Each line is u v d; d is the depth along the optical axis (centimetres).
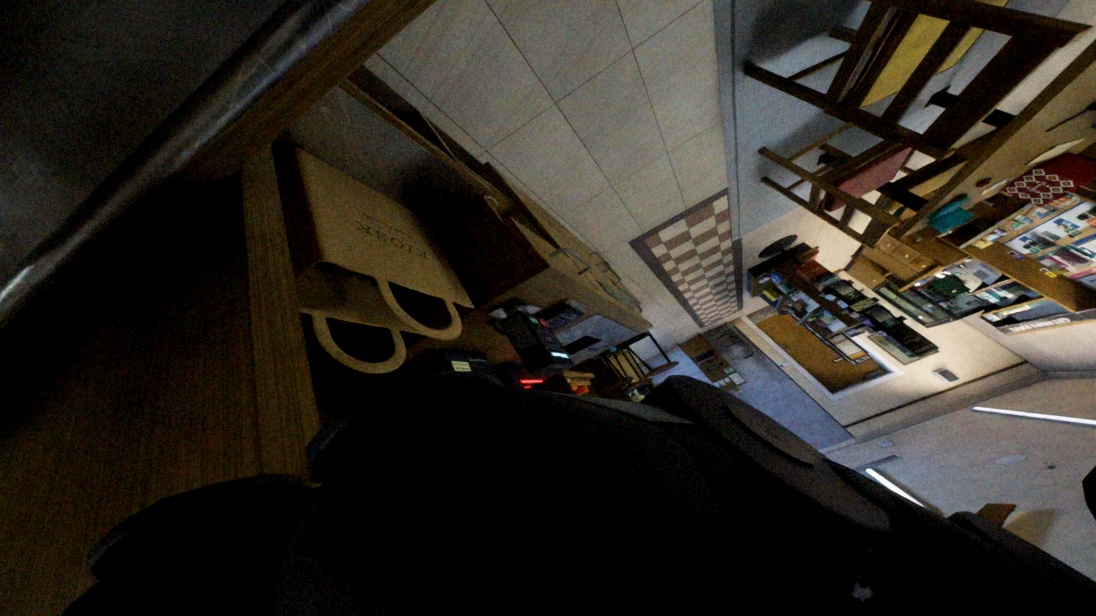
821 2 126.0
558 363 59.7
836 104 119.7
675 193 203.4
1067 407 371.4
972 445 375.0
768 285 451.7
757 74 137.2
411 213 68.9
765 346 641.7
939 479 333.1
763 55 137.5
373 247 47.3
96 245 13.4
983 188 181.4
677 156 174.1
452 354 75.3
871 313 304.7
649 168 174.3
